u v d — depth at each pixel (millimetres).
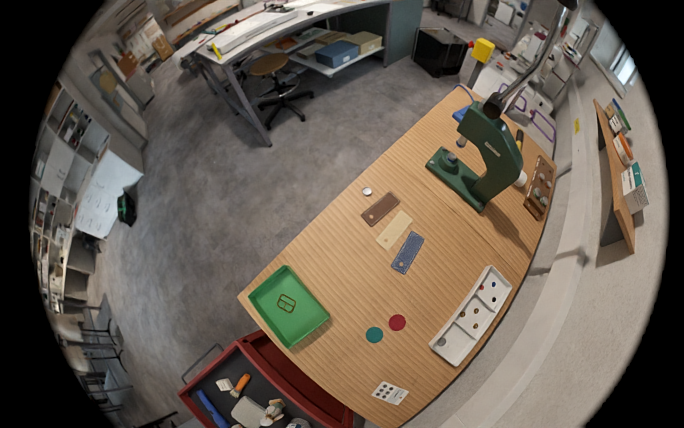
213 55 897
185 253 1391
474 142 395
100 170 1062
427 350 409
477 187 488
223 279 1315
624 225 109
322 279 487
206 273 1331
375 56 2140
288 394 363
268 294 474
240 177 1602
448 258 487
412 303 456
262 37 891
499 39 2726
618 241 150
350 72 2015
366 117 1746
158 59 3408
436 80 1944
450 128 629
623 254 120
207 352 410
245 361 427
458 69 1948
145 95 2301
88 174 1018
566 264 303
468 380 376
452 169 534
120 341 968
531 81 1001
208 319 1202
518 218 508
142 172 1738
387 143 1637
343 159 1600
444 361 392
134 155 1679
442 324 430
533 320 305
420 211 534
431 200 543
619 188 130
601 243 210
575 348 142
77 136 678
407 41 1887
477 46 514
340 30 1933
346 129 1707
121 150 1364
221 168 1653
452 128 629
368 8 1461
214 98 2077
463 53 1648
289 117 1801
